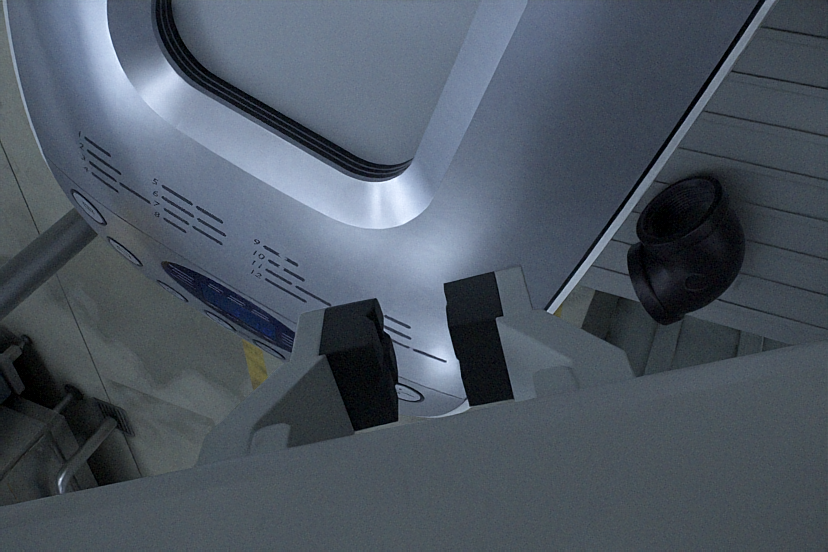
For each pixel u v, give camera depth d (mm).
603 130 212
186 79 266
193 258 332
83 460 3432
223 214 292
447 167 235
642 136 211
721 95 491
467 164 232
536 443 91
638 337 1567
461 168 233
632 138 212
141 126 279
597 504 82
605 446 88
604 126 211
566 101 208
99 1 250
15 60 304
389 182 256
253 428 118
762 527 75
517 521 83
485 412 99
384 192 258
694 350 1542
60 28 268
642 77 198
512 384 136
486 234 248
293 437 117
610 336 1570
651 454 86
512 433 93
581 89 205
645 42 192
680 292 525
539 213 238
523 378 131
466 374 136
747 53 469
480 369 136
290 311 326
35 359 3563
